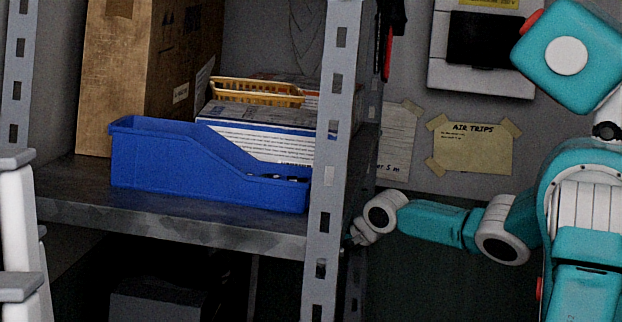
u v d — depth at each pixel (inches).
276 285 108.48
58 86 67.51
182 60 76.69
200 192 59.90
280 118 68.09
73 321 75.21
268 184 58.92
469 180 103.80
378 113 90.11
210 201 59.73
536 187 63.61
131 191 60.46
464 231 77.19
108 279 82.93
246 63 108.47
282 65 107.62
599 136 62.73
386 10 59.55
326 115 53.87
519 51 62.37
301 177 62.47
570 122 101.52
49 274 69.37
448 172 104.22
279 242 54.76
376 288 106.17
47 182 60.93
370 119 90.28
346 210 60.39
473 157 103.51
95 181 62.07
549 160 62.79
